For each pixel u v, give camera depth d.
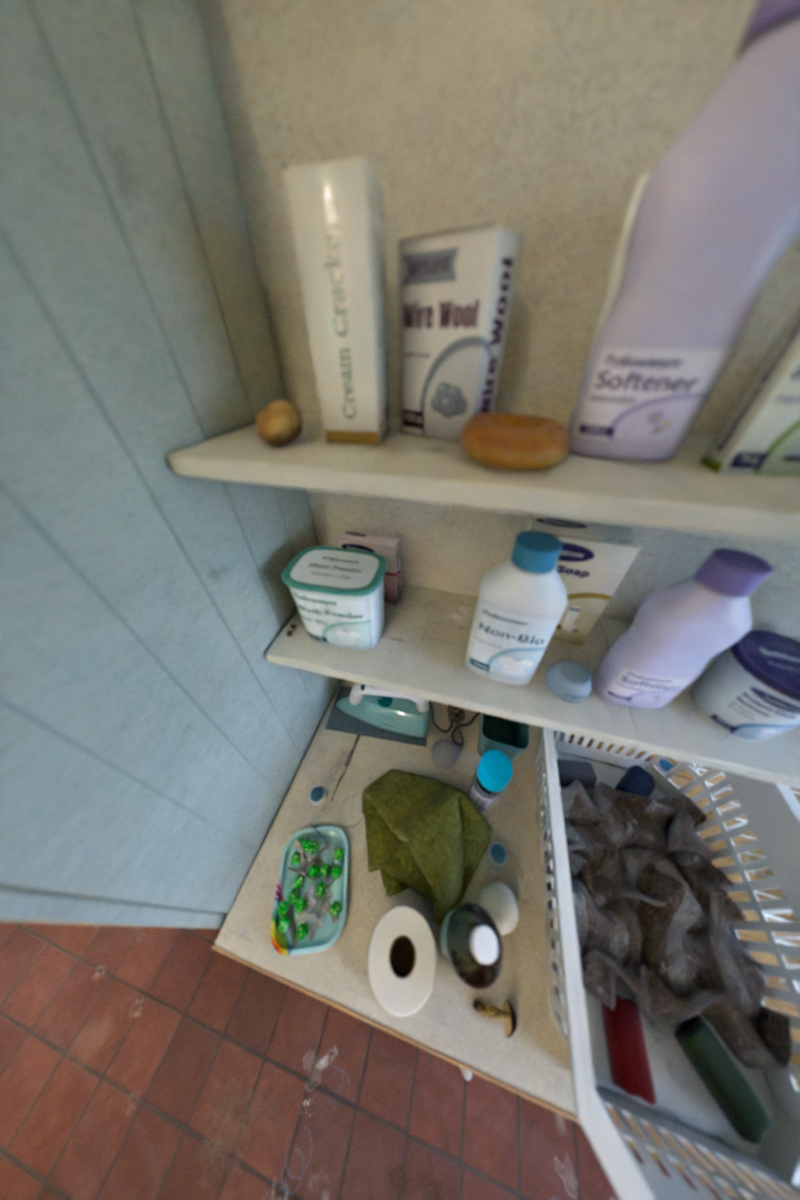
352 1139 0.852
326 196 0.226
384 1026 0.478
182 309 0.316
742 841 0.651
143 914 0.397
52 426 0.237
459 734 0.814
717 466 0.271
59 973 1.074
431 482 0.261
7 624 0.231
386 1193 0.799
